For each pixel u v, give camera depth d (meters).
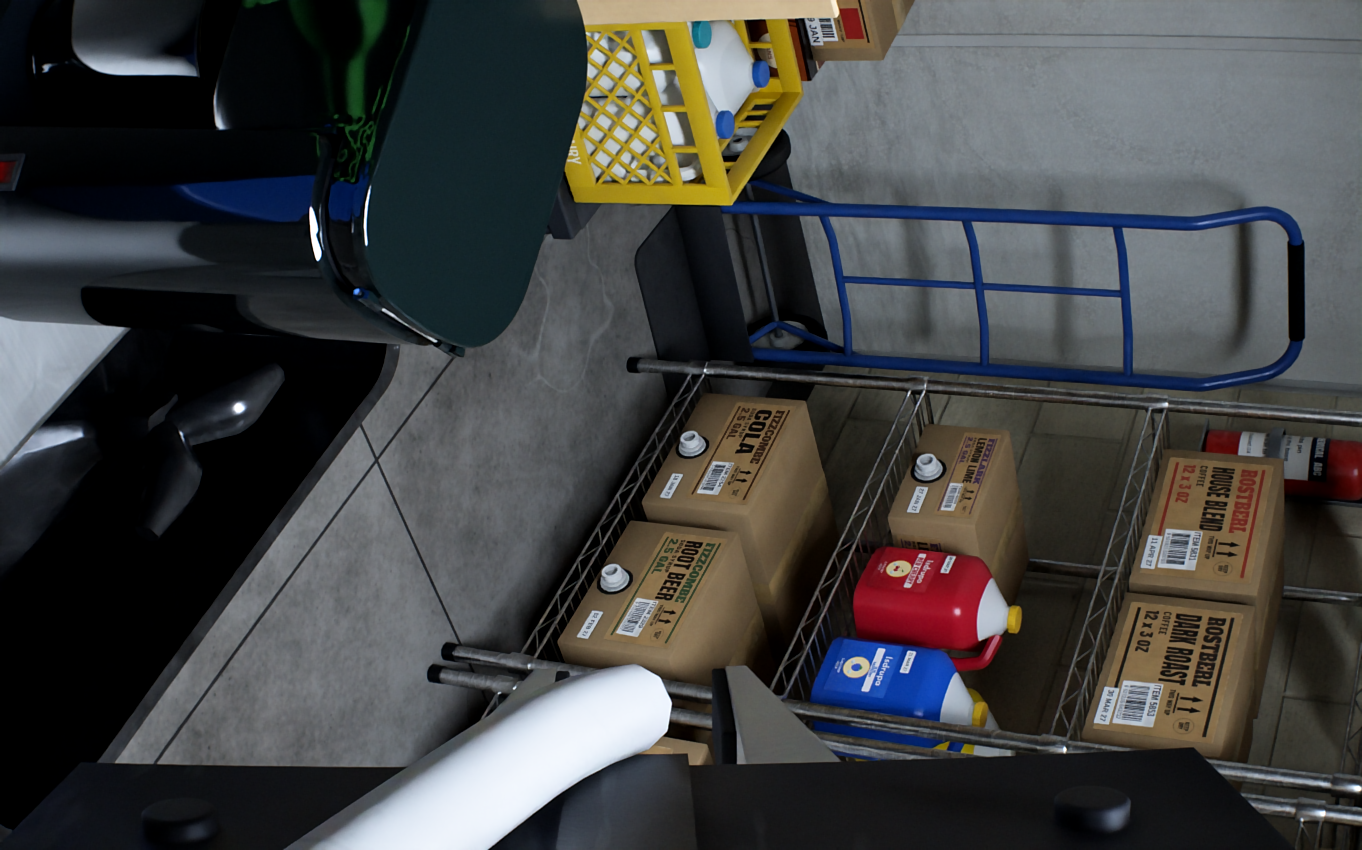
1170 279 3.289
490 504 2.759
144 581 1.143
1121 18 2.955
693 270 3.330
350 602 2.437
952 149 3.299
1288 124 2.952
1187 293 3.294
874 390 3.658
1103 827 0.124
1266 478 2.591
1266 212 2.797
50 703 1.070
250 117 0.577
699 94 2.389
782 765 0.143
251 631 2.240
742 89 2.618
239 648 2.220
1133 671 2.369
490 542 2.768
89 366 0.757
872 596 2.614
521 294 0.628
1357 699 2.700
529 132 0.613
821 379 2.968
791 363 3.442
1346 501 3.037
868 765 0.142
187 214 0.575
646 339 3.204
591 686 0.136
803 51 2.779
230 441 1.245
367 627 2.479
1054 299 3.442
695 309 3.371
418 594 2.593
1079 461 3.326
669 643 2.602
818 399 3.681
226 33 0.705
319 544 2.362
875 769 0.141
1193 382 3.011
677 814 0.126
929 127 3.286
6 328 0.708
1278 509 2.600
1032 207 3.313
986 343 3.180
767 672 2.931
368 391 1.252
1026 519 3.238
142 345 1.140
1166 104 3.034
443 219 0.576
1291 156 2.993
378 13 0.565
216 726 2.187
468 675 2.601
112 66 0.642
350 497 2.419
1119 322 3.412
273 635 2.283
